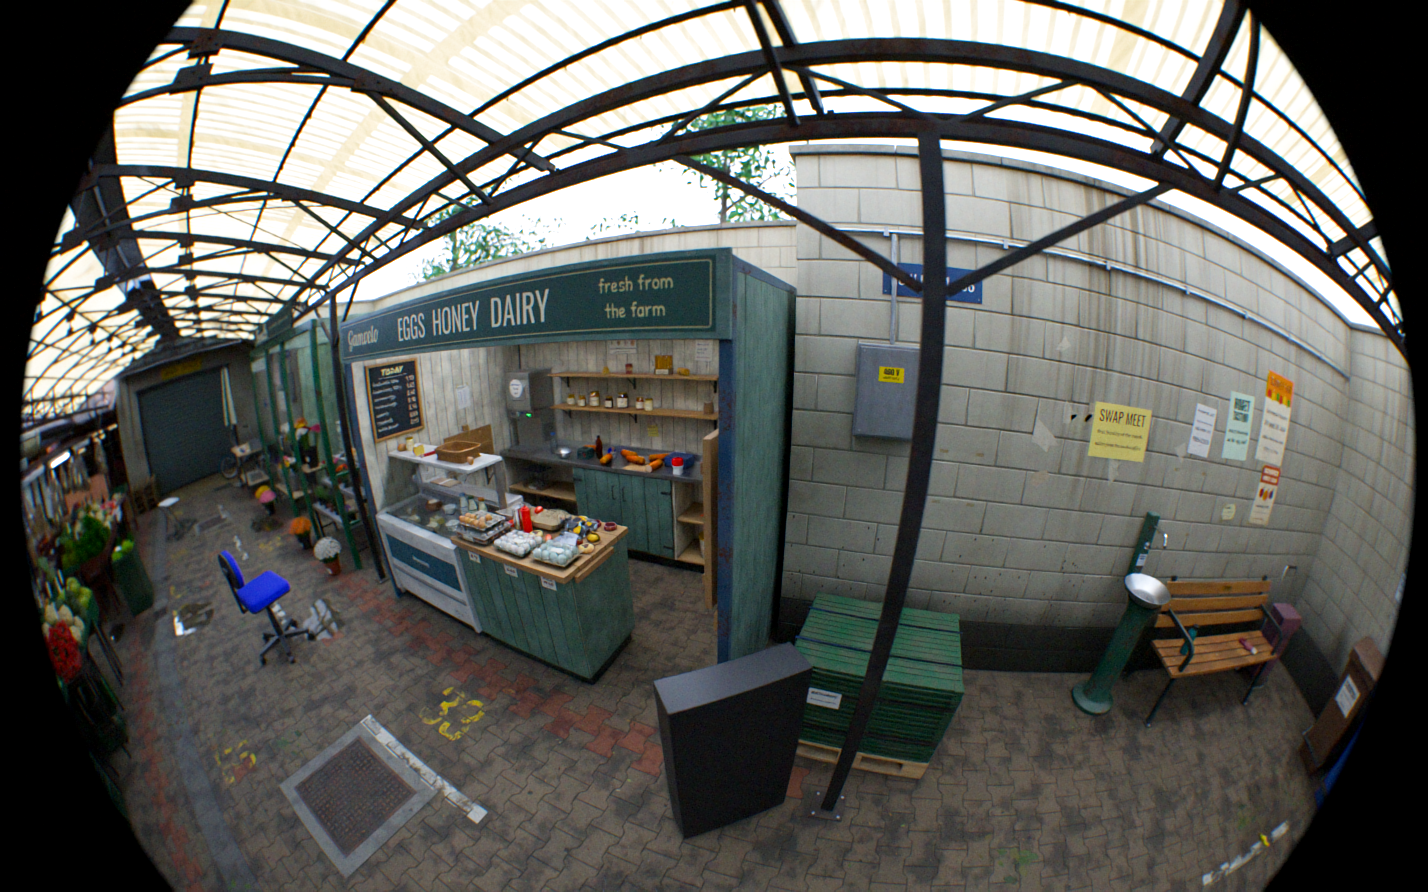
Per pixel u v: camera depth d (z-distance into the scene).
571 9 0.716
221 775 0.717
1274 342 0.963
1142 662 1.725
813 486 2.392
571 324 1.566
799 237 2.033
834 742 1.780
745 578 1.939
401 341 1.986
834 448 2.294
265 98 0.529
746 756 1.341
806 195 1.951
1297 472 0.987
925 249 0.878
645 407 3.629
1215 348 1.259
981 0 0.496
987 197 1.629
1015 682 2.144
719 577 1.685
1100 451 1.748
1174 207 1.126
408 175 1.569
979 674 2.286
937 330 0.923
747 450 1.727
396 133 1.171
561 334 1.594
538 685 2.302
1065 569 1.972
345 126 0.974
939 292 0.895
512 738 1.875
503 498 2.781
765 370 1.875
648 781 1.724
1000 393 1.900
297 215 1.594
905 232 1.818
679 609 3.164
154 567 1.941
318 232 1.926
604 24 0.812
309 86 0.622
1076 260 1.542
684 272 1.364
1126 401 1.620
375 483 2.729
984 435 1.987
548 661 2.388
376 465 2.729
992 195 1.615
